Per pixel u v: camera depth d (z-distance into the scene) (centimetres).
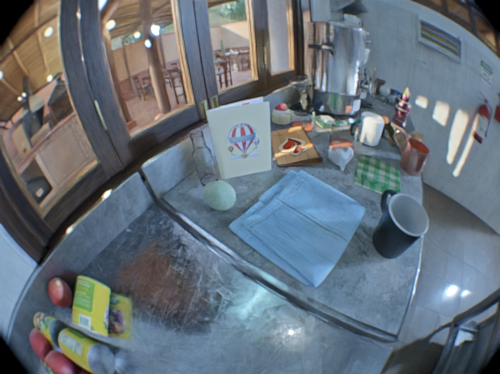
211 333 23.1
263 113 38.0
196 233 38.1
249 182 46.0
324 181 44.5
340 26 44.5
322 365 17.8
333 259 28.7
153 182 41.4
